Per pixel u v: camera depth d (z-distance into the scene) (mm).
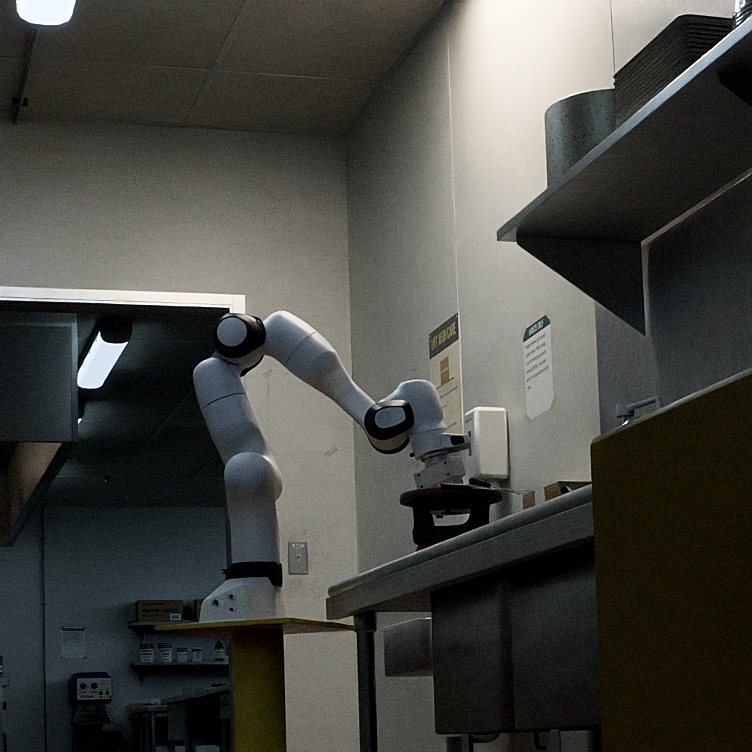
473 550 3053
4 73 5901
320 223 6572
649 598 524
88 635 16204
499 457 4911
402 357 5924
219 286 6449
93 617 16232
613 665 549
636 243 4043
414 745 5803
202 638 16472
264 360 6465
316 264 6552
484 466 4897
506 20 4933
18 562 16106
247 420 4072
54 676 16088
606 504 554
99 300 6327
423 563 3330
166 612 16119
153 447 13276
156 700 15821
